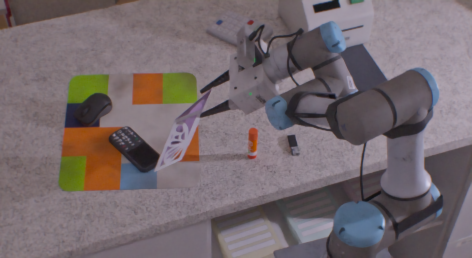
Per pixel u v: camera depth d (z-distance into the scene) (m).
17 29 2.036
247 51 1.501
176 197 1.706
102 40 2.019
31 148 1.781
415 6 2.147
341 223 1.392
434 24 2.102
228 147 1.802
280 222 2.192
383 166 1.809
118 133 1.799
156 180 1.732
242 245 2.114
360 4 1.961
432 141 1.834
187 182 1.731
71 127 1.823
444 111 1.897
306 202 2.213
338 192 2.267
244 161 1.777
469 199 2.114
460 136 1.846
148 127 1.831
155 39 2.028
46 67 1.950
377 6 2.142
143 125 1.834
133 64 1.966
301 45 1.509
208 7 2.117
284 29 2.069
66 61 1.966
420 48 2.039
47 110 1.857
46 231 1.638
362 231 1.383
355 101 1.282
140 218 1.667
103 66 1.958
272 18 2.096
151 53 1.994
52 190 1.707
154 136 1.814
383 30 2.079
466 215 2.176
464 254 2.356
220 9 2.113
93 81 1.921
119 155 1.774
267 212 2.213
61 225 1.649
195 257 1.836
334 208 2.203
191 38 2.035
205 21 2.080
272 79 1.548
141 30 2.049
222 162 1.773
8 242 1.618
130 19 2.075
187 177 1.740
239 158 1.782
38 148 1.782
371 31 2.075
